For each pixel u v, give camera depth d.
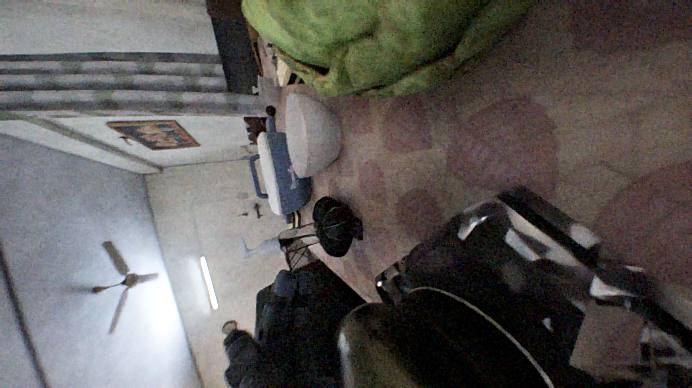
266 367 0.078
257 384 0.071
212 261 3.361
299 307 0.122
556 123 0.051
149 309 2.397
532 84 0.054
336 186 0.225
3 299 1.009
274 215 3.957
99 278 1.778
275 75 0.357
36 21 0.637
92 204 1.889
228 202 3.551
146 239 2.700
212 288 3.331
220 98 1.026
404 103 0.103
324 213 0.177
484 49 0.050
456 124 0.080
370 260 0.184
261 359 0.081
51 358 1.182
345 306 0.278
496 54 0.060
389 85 0.067
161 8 0.781
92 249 1.776
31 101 0.666
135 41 0.868
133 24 0.786
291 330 0.116
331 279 0.365
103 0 0.677
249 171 3.767
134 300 2.178
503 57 0.059
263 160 0.282
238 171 3.668
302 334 0.118
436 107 0.086
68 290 1.444
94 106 0.807
